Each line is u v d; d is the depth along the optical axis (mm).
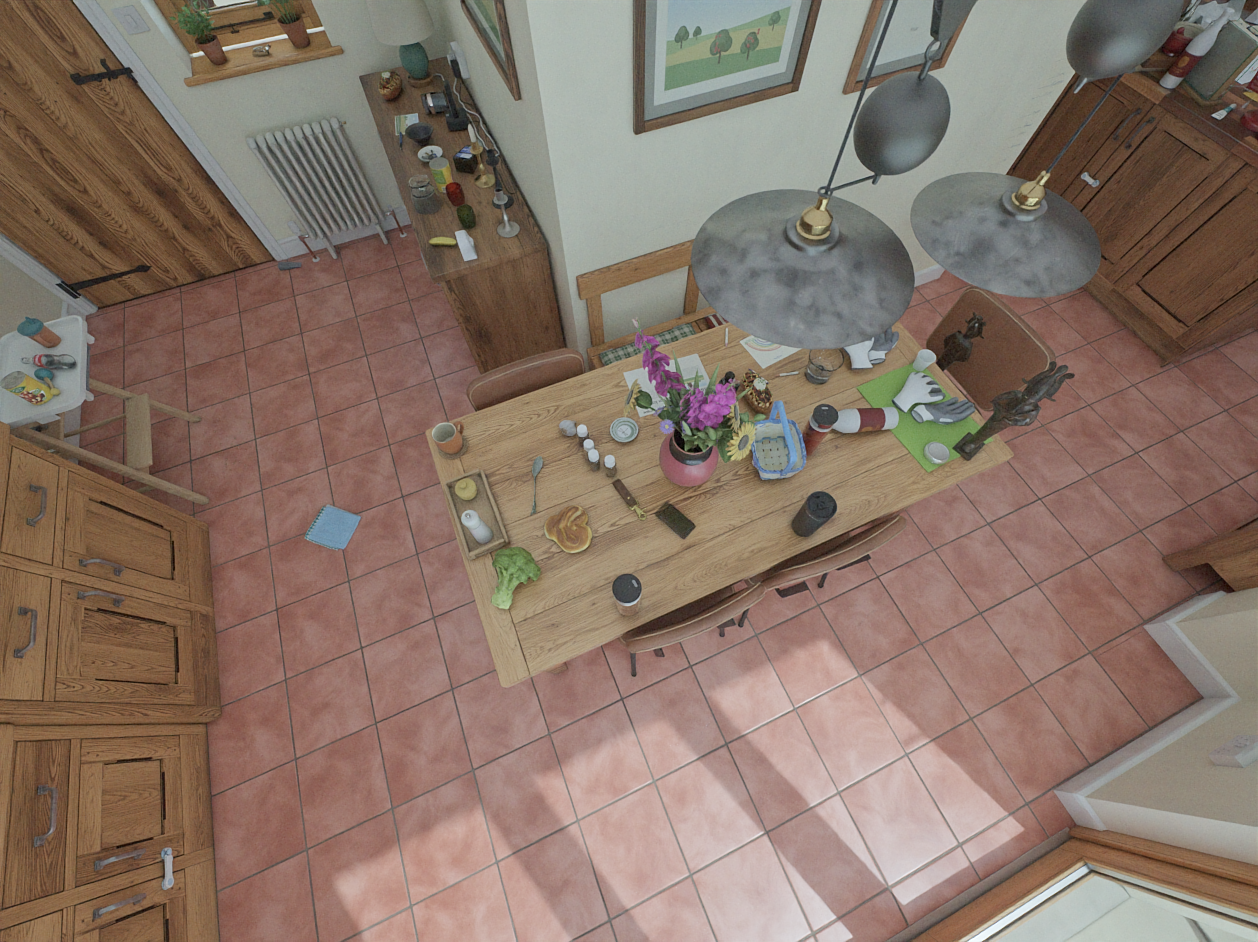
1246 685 1922
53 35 2093
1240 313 2426
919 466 1688
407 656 2152
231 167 2706
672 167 1716
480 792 1935
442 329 2939
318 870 1832
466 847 1859
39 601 1540
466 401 2719
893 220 2458
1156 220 2593
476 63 2065
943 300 3018
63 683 1517
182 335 2930
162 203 2715
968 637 2174
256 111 2556
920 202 852
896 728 2023
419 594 2267
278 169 2673
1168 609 2223
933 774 1953
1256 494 2460
